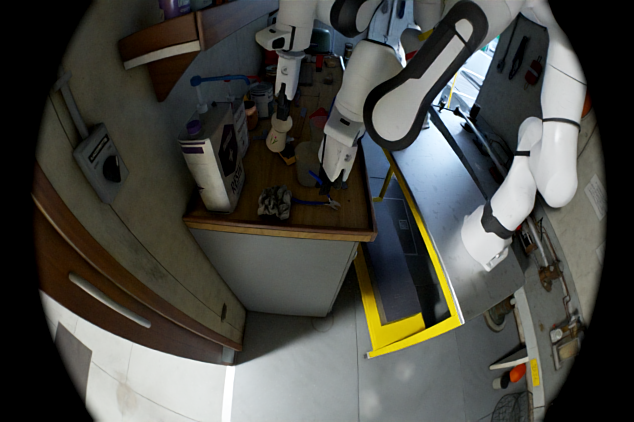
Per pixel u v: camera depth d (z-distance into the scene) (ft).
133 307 1.182
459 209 2.072
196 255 2.117
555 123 0.720
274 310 4.020
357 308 4.433
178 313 1.667
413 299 3.554
